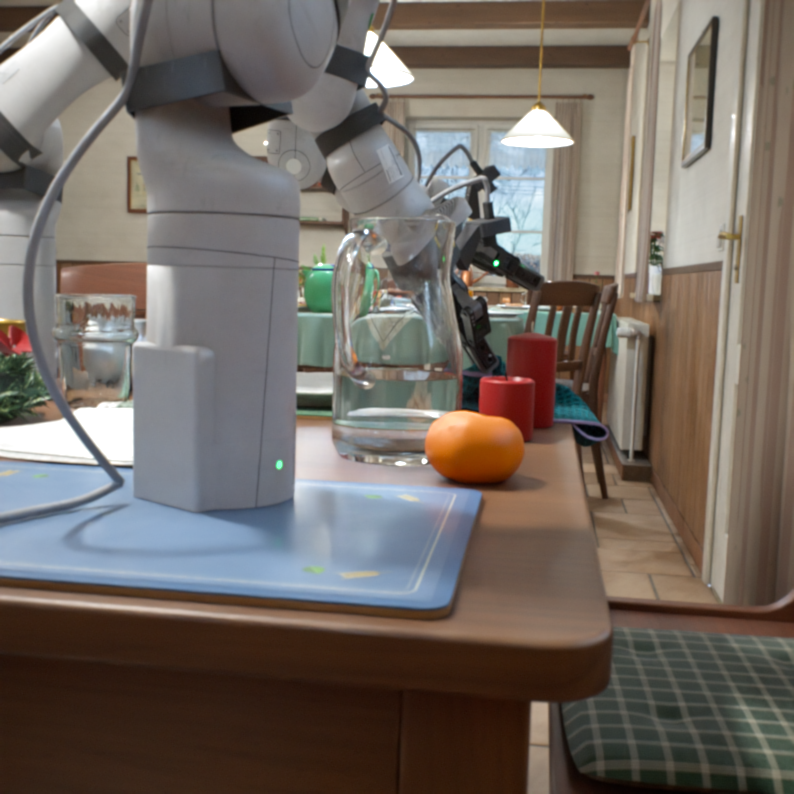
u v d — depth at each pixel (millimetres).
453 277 994
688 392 3579
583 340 3675
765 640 1179
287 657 416
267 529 543
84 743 480
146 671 471
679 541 3535
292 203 593
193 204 565
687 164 3821
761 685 1040
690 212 3778
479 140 7848
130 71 562
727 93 3099
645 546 3452
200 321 572
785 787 856
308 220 7733
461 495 644
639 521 3820
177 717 471
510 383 890
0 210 1053
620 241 5793
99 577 449
